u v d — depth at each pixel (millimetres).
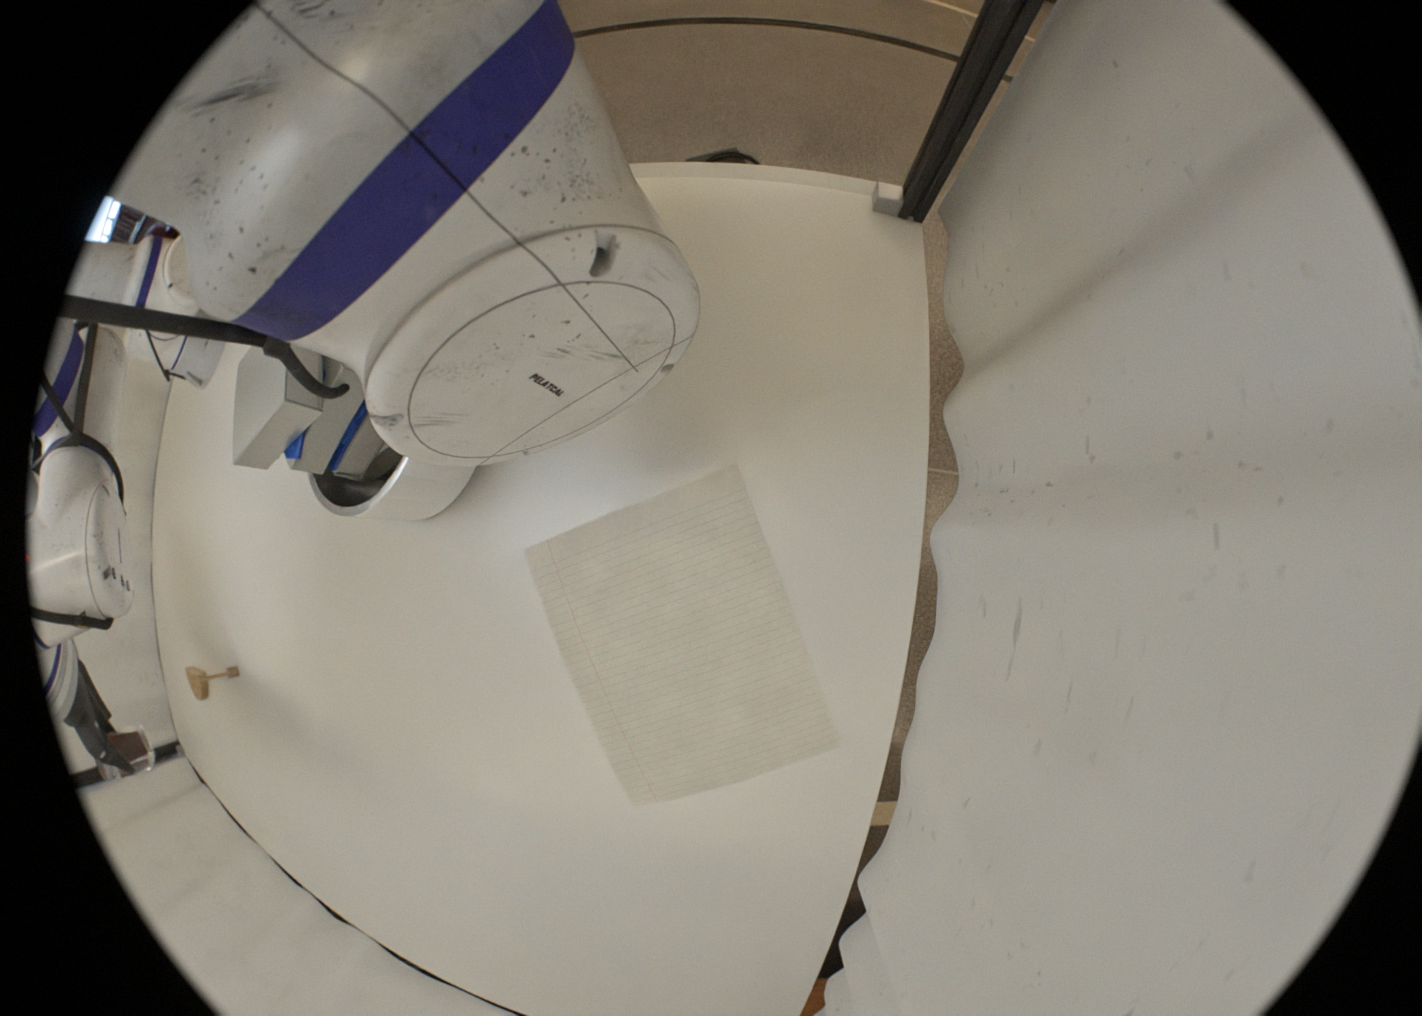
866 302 372
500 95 57
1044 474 233
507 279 100
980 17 118
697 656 364
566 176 97
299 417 171
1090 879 108
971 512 309
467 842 360
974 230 297
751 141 1265
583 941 355
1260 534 68
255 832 358
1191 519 103
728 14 1308
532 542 369
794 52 1288
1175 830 76
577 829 360
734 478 368
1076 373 189
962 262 324
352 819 361
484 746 364
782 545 367
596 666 365
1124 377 153
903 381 370
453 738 364
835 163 1259
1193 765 84
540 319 126
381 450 276
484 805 362
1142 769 109
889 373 370
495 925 356
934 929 213
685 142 1268
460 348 115
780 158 1261
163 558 379
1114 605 151
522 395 165
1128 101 78
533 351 141
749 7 1311
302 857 357
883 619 364
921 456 368
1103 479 171
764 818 360
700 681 364
